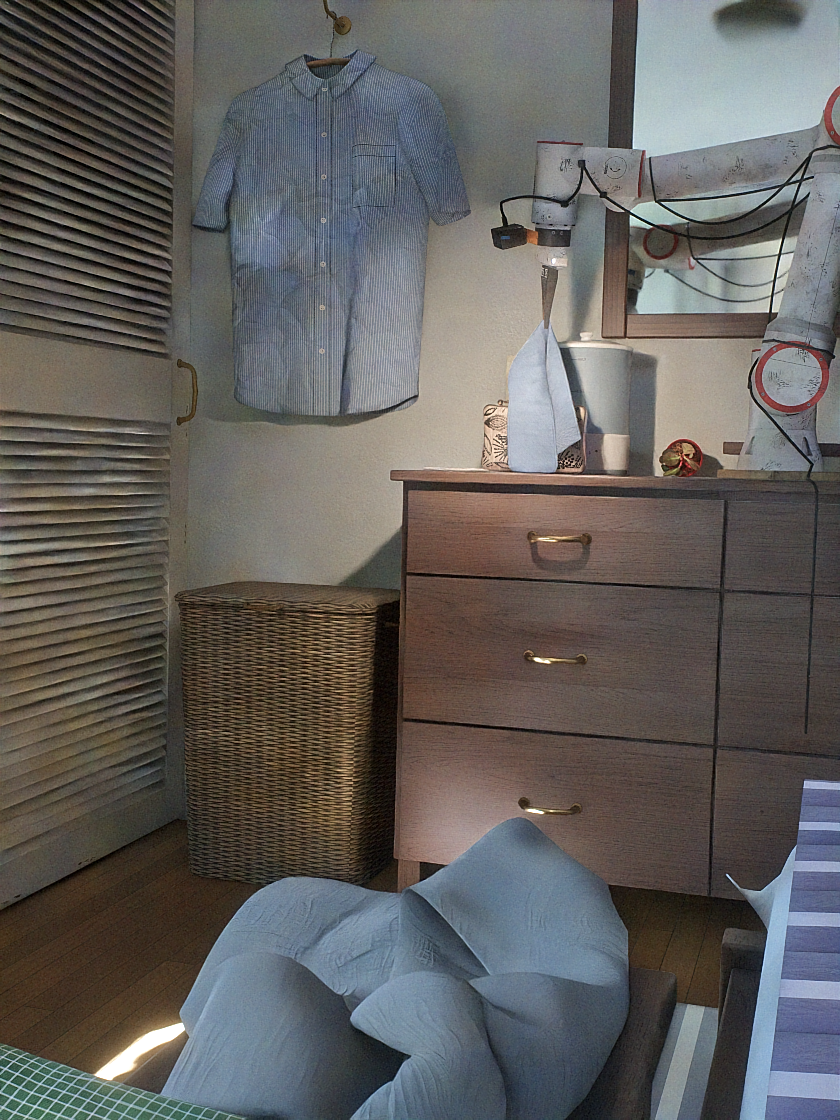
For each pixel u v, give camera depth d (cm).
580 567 229.6
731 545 221.5
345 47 284.4
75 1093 58.2
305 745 256.1
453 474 233.9
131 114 272.5
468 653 236.7
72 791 261.9
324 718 254.4
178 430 296.3
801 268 212.7
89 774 270.1
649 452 270.1
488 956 97.9
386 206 271.6
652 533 225.4
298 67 279.0
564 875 103.5
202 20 294.1
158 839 291.6
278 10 288.5
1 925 235.9
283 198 280.8
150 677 290.1
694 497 224.8
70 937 230.9
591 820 231.8
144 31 277.2
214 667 260.3
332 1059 75.4
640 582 226.6
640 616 226.9
